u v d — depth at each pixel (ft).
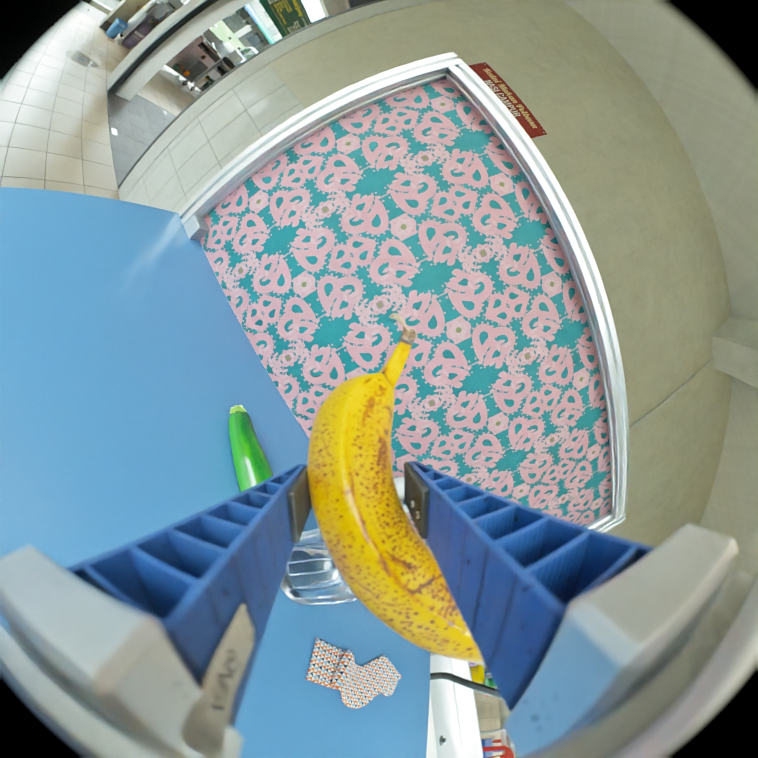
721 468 3.186
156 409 0.847
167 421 0.878
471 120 1.081
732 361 2.110
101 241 0.716
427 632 0.200
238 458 1.060
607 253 2.758
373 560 0.231
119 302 0.795
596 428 1.561
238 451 1.073
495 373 1.548
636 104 1.521
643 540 4.300
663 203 2.182
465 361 1.550
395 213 1.343
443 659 2.645
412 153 1.211
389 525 0.260
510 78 2.041
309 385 1.710
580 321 1.375
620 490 1.552
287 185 1.340
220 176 1.227
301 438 1.741
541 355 1.476
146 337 0.905
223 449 1.103
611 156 2.185
